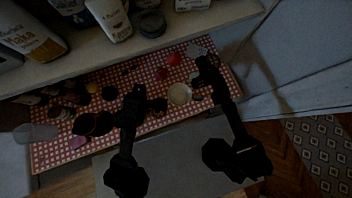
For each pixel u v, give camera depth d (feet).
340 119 5.174
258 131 5.086
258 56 2.011
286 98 1.743
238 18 1.457
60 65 1.329
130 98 1.144
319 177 4.651
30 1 1.301
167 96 2.559
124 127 1.256
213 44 2.847
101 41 1.397
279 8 1.494
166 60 2.759
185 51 2.809
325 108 1.353
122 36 1.314
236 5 1.504
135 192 2.300
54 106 2.179
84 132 1.977
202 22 1.448
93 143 2.350
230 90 2.579
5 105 2.153
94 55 1.355
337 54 1.169
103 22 1.098
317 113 1.434
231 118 1.489
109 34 1.235
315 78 1.310
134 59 2.771
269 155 4.866
